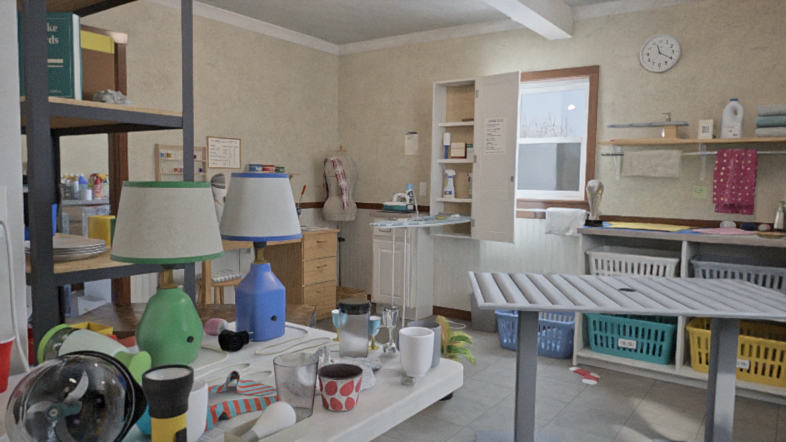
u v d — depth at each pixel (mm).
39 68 1347
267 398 1128
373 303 5312
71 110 1414
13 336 1159
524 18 3656
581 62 4084
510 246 4484
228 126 4424
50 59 1486
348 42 5221
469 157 4563
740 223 3560
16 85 1239
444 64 4744
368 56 5206
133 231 1221
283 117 4888
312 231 4423
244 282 1543
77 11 2056
